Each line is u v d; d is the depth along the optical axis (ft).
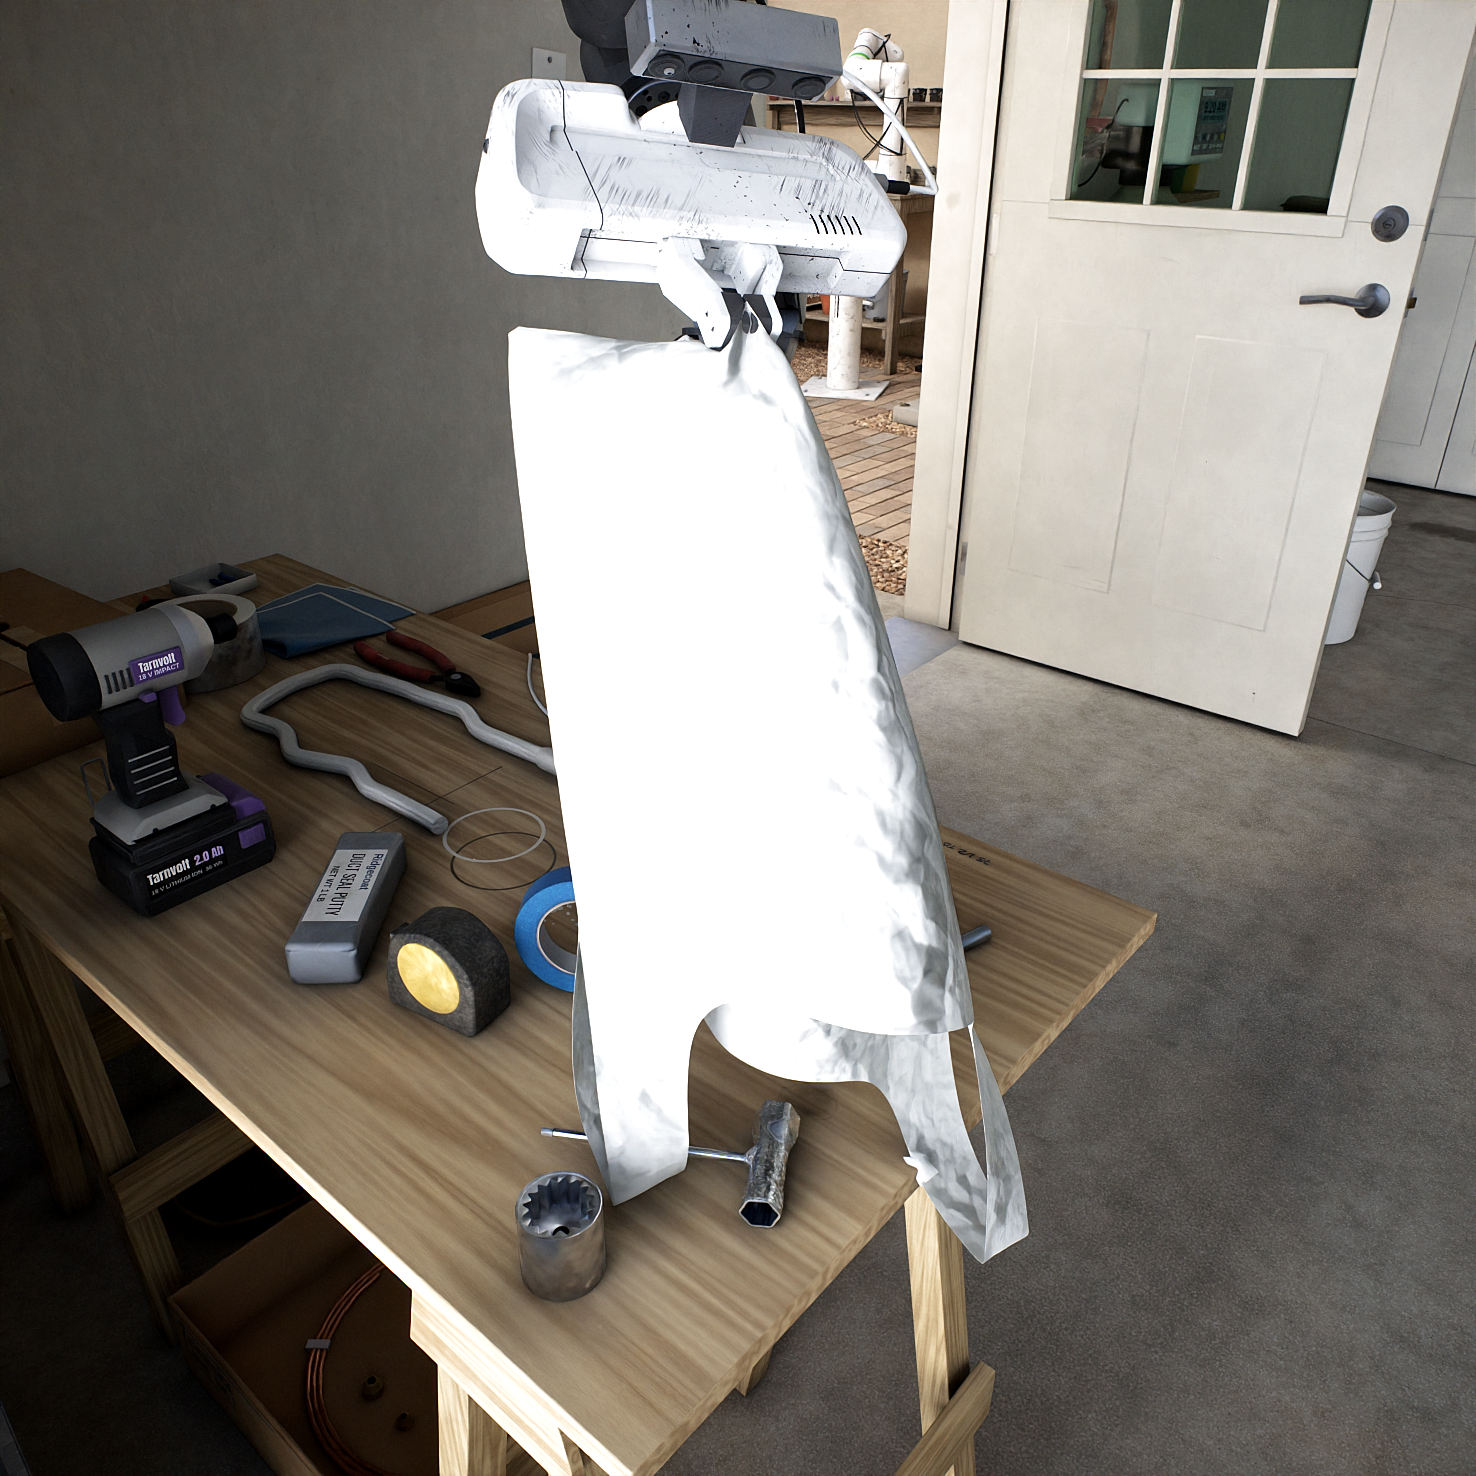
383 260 5.489
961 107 9.257
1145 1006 6.571
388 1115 2.420
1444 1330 4.862
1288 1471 4.364
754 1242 2.157
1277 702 9.213
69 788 3.538
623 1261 2.121
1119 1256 5.165
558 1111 2.431
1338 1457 4.410
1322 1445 4.448
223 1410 4.529
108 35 4.394
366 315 5.510
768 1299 2.056
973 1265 5.123
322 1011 2.691
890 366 20.844
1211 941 7.073
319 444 5.532
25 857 3.222
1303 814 8.314
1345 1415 4.549
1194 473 8.965
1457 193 13.716
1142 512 9.331
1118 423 9.193
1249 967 6.865
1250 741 9.240
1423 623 11.291
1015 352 9.501
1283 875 7.669
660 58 1.620
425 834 3.328
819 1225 2.190
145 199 4.658
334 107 5.103
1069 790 8.587
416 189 5.504
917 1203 3.528
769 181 1.846
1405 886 7.567
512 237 1.664
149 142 4.607
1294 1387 4.647
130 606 4.772
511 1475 3.540
